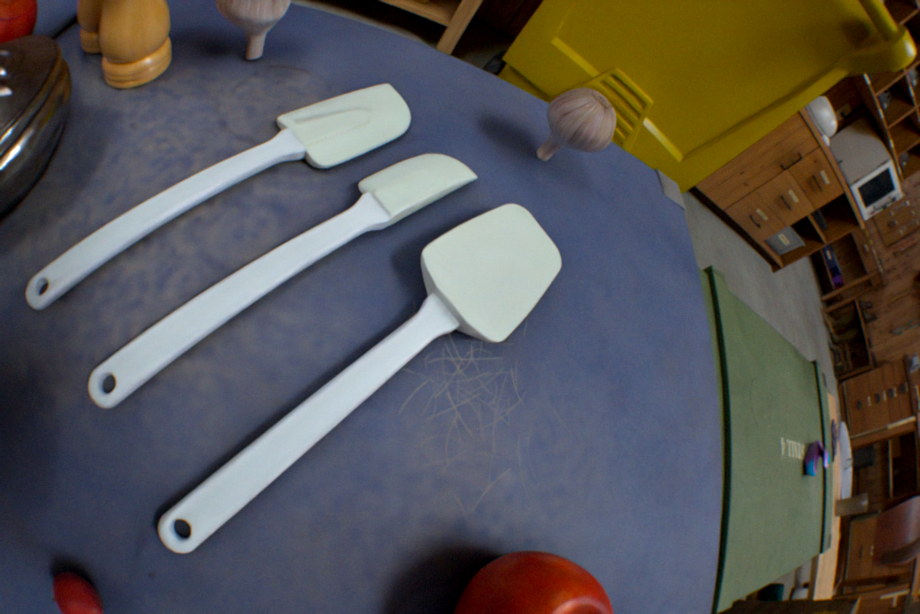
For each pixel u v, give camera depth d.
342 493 0.154
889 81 0.787
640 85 0.986
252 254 0.174
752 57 0.711
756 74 0.738
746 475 0.446
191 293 0.154
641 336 0.272
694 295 0.331
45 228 0.123
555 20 0.948
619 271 0.286
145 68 0.162
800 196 1.564
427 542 0.160
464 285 0.199
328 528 0.145
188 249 0.160
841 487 0.955
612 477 0.216
